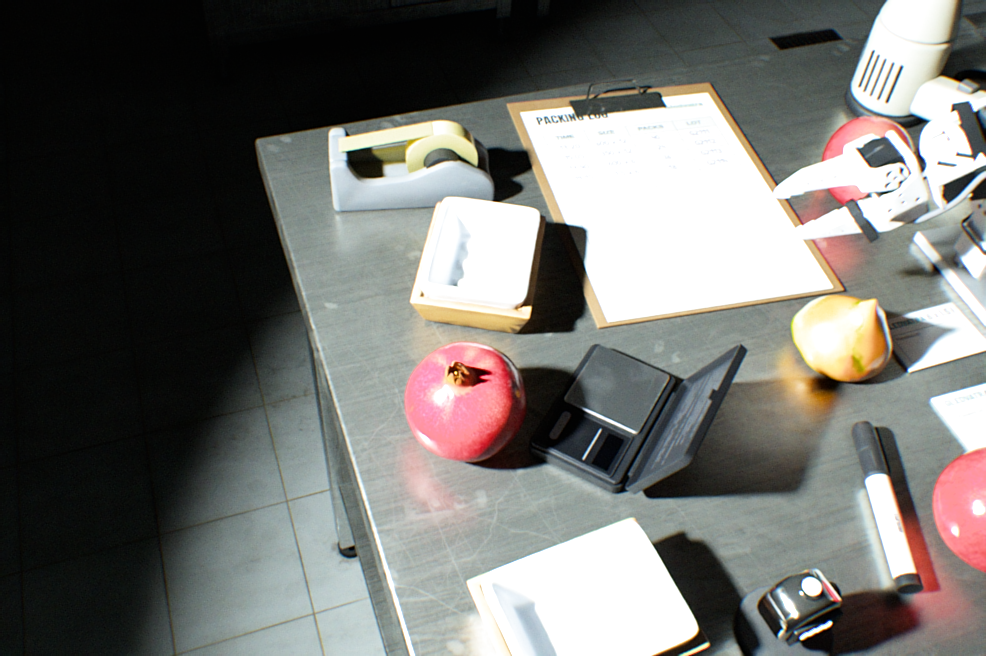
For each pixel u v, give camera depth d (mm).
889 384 787
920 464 736
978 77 1096
